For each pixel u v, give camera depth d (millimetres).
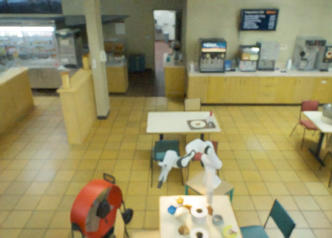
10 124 6085
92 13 5366
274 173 4534
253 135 5706
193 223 2608
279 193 4091
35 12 9236
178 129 4347
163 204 2836
